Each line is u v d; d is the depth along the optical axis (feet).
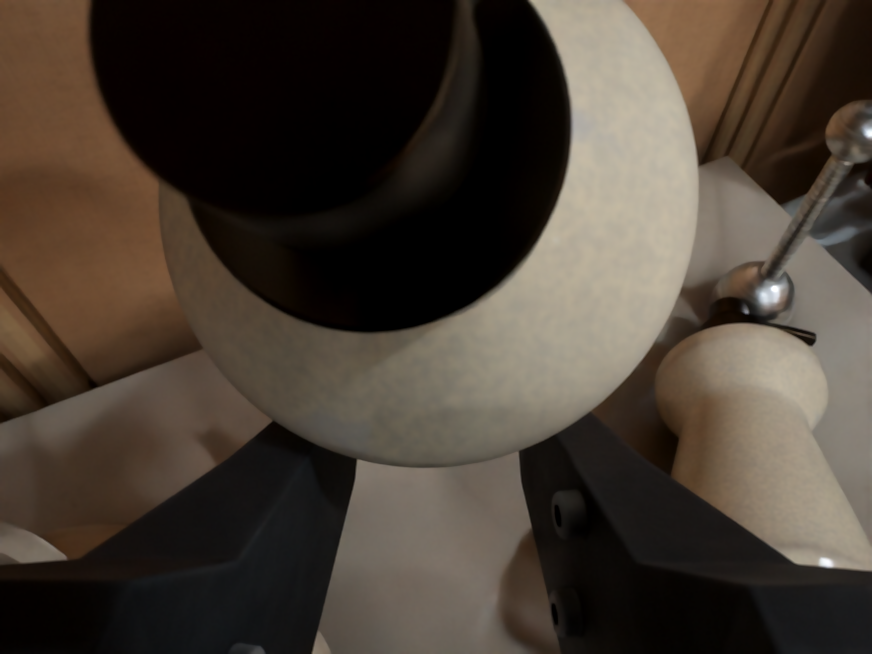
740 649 0.171
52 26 0.729
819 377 0.906
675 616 0.208
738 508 0.702
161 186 0.290
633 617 0.241
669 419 0.980
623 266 0.254
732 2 1.160
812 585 0.168
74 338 1.079
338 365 0.254
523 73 0.172
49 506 0.996
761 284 1.101
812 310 1.198
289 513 0.283
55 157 0.841
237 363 0.282
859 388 1.113
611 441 0.313
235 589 0.234
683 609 0.202
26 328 1.024
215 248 0.181
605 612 0.268
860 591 0.166
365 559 0.957
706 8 1.143
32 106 0.783
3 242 0.897
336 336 0.245
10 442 1.051
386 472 1.028
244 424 1.071
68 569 0.195
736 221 1.313
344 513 0.374
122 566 0.206
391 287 0.177
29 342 1.045
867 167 1.890
